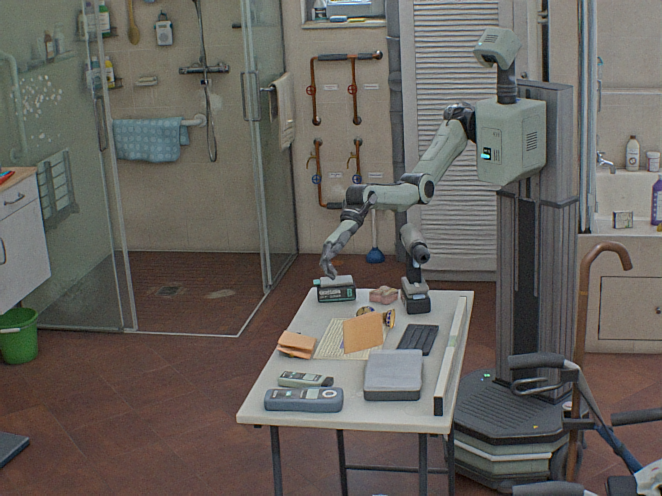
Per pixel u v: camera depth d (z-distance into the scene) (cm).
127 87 546.5
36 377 420.4
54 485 335.0
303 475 335.7
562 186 300.4
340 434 304.5
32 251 431.4
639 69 485.1
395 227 533.1
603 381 387.2
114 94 549.6
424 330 258.7
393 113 508.4
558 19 369.4
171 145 542.6
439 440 352.8
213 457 350.2
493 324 448.6
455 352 239.5
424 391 226.4
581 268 209.6
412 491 322.0
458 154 296.6
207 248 570.8
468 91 463.7
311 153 532.7
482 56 281.1
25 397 402.1
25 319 447.1
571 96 294.1
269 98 480.9
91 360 435.2
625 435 345.5
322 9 513.3
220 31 524.3
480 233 486.8
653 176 481.9
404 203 272.9
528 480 312.0
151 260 563.1
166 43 527.6
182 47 531.8
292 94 507.7
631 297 401.9
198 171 555.3
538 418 313.8
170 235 572.9
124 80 545.4
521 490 164.4
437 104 469.8
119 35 536.7
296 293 500.3
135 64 540.8
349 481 330.4
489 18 449.5
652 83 486.1
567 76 376.3
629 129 486.2
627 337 408.3
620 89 489.2
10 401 399.0
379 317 249.4
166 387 406.1
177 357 434.0
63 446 361.6
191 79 537.1
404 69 466.1
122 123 544.1
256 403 225.5
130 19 530.1
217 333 457.4
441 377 221.8
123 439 365.4
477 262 492.1
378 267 529.7
